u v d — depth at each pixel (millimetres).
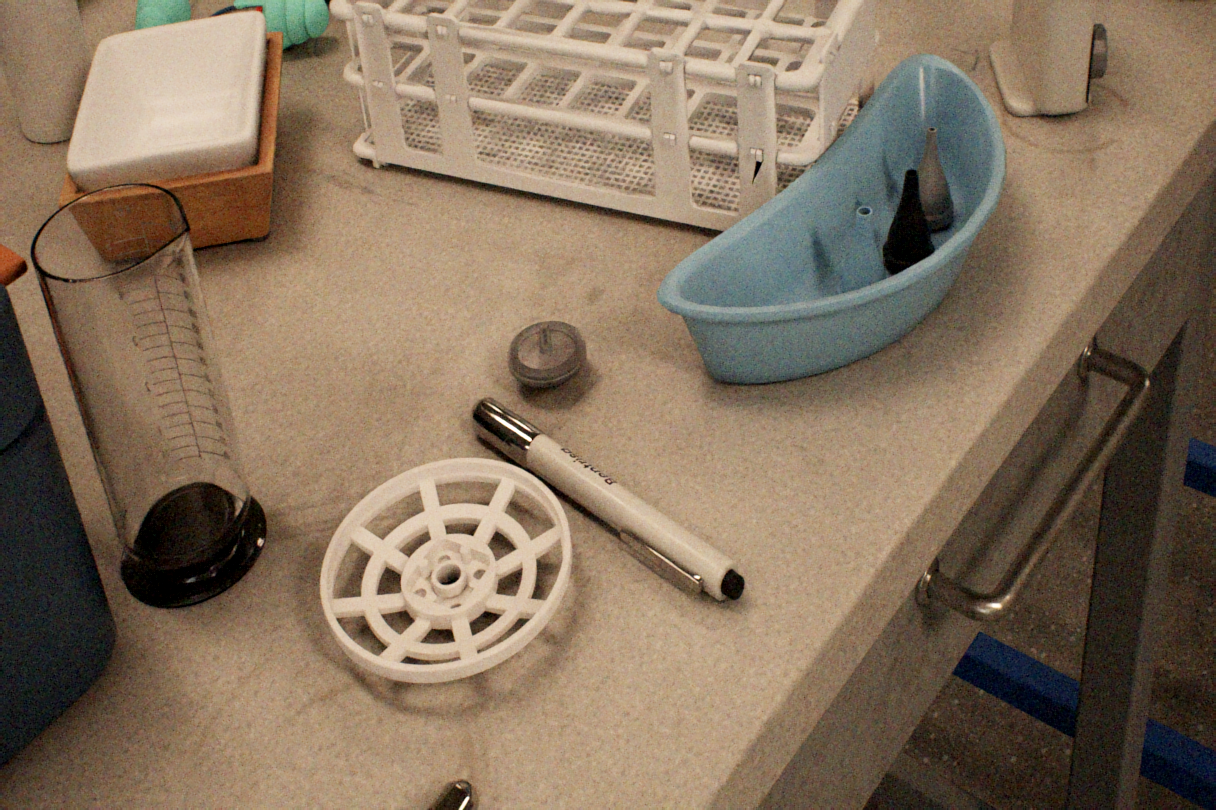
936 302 600
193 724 492
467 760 469
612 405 585
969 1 789
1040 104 695
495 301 643
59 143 783
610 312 629
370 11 685
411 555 537
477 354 618
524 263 661
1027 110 700
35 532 465
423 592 518
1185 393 905
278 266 680
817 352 574
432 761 470
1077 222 639
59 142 784
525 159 710
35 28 752
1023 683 1265
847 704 602
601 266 653
